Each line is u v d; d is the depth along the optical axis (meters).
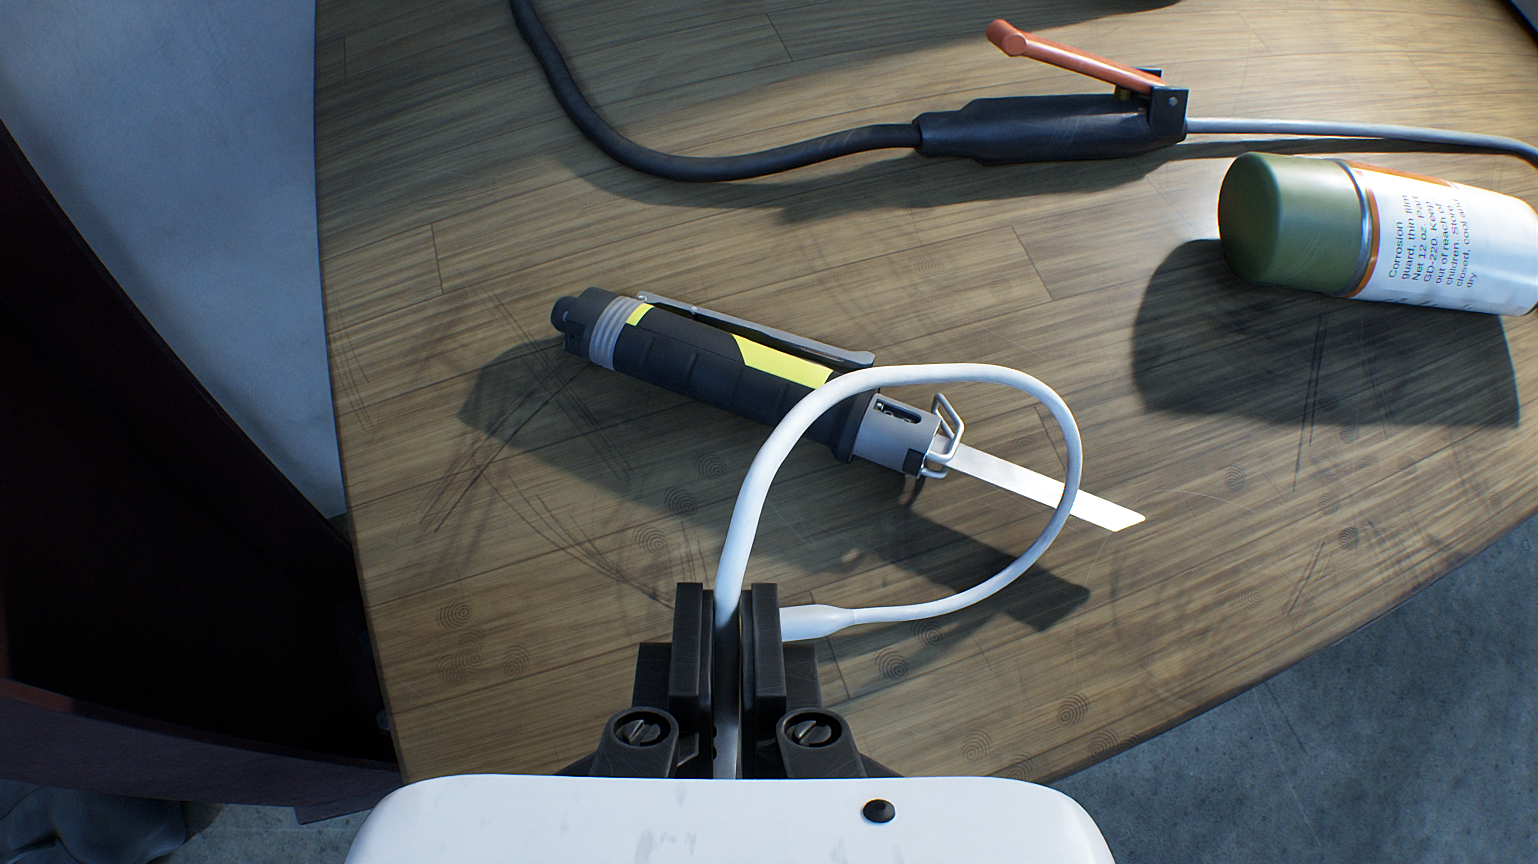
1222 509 0.370
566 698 0.337
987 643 0.348
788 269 0.410
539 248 0.413
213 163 0.708
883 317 0.401
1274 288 0.416
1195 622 0.351
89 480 0.666
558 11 0.479
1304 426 0.386
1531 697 1.234
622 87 0.453
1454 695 1.244
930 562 0.360
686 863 0.111
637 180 0.428
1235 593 0.356
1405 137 0.458
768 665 0.171
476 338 0.394
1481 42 0.534
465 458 0.373
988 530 0.365
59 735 0.453
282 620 1.066
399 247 0.413
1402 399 0.394
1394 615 1.300
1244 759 1.217
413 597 0.350
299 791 0.972
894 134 0.411
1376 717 1.235
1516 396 0.399
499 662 0.341
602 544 0.360
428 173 0.431
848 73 0.459
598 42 0.467
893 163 0.435
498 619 0.348
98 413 0.708
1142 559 0.361
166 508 0.819
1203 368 0.396
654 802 0.121
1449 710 1.234
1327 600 0.355
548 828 0.115
